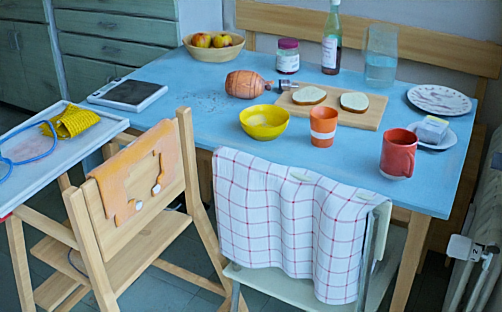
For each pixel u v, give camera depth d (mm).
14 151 1157
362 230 888
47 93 2593
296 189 921
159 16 1974
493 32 1668
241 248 1069
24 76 2632
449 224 1717
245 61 1643
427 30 1745
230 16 2217
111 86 1444
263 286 1178
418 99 1374
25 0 2289
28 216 959
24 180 1049
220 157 980
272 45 2190
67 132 1188
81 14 2169
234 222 1027
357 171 1085
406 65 1922
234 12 2195
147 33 2029
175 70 1589
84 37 2239
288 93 1390
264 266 1106
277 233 1035
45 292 1316
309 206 941
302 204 932
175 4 1884
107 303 966
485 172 1256
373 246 898
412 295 1694
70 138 1204
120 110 1354
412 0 1768
